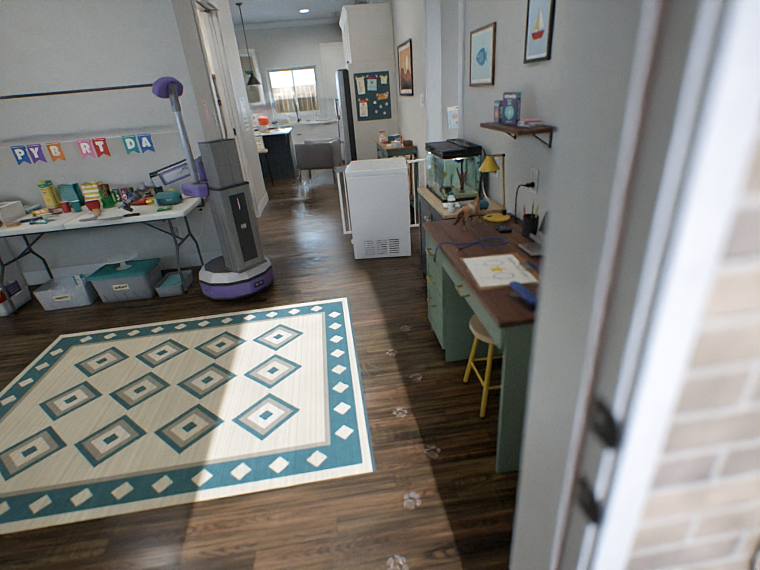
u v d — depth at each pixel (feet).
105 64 11.177
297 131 31.585
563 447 1.992
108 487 5.914
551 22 5.904
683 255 1.259
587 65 1.523
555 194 1.858
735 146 1.129
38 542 5.235
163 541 5.125
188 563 4.854
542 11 6.104
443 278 7.231
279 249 14.702
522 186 7.559
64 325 10.647
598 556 1.914
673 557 2.117
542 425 2.290
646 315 1.406
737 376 1.607
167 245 13.468
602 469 1.750
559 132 1.764
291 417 6.928
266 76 31.516
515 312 4.687
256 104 31.277
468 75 9.632
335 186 23.885
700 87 1.098
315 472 5.880
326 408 7.062
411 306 10.133
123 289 11.538
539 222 7.083
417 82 14.897
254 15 27.015
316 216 18.309
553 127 6.108
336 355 8.466
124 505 5.623
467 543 4.818
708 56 1.064
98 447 6.640
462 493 5.412
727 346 1.533
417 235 14.918
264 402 7.324
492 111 8.501
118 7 10.687
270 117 32.759
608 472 1.744
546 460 2.293
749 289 1.431
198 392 7.721
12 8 10.429
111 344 9.566
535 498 2.514
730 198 1.195
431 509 5.241
